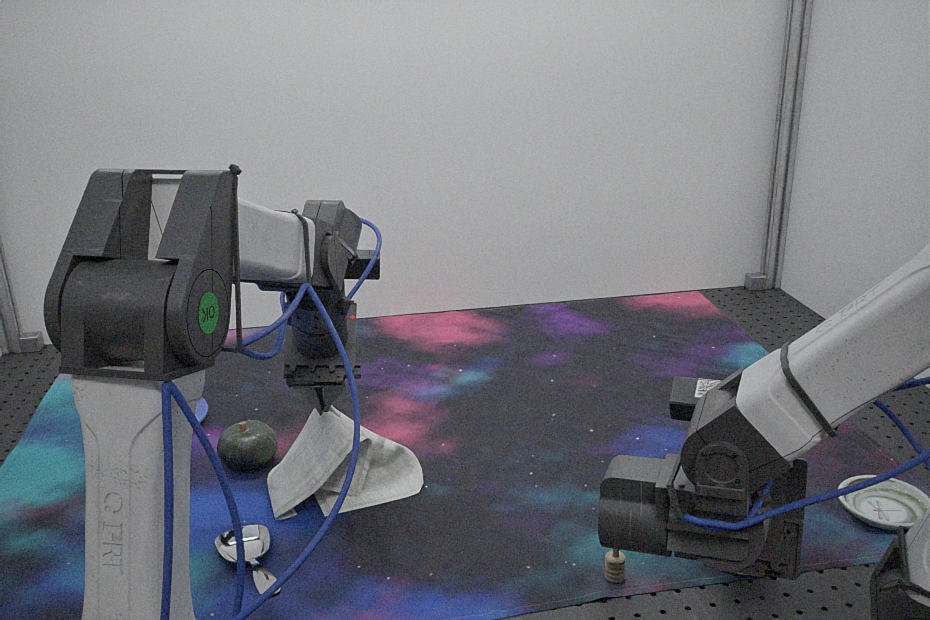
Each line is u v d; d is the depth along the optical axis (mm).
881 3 1258
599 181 1514
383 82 1394
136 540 511
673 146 1513
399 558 899
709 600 828
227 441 1048
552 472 1045
